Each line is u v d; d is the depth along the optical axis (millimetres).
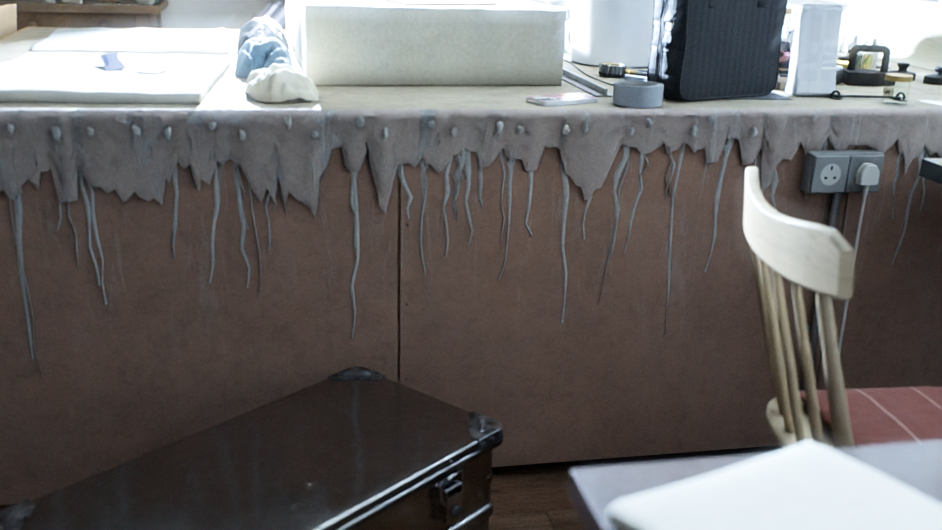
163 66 2353
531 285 2215
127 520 1548
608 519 892
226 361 2130
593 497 943
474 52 2364
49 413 2090
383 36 2303
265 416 1890
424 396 1994
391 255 2123
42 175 1920
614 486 963
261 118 1949
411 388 2027
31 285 1989
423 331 2200
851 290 1338
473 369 2259
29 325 2015
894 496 911
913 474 1004
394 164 2046
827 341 1408
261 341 2131
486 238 2154
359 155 2024
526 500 2295
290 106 2035
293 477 1685
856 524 864
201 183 1988
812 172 2216
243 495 1627
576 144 2108
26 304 1999
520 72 2405
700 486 921
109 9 4484
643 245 2238
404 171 2065
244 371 2147
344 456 1757
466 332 2223
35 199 1933
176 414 2149
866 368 2484
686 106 2209
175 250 2024
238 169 1993
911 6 3395
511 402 2309
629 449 2423
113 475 1671
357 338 2174
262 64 2381
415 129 2025
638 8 2738
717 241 2273
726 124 2165
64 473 2143
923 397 1752
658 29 2252
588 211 2181
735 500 897
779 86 2496
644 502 891
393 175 2053
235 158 1977
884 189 2315
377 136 2011
